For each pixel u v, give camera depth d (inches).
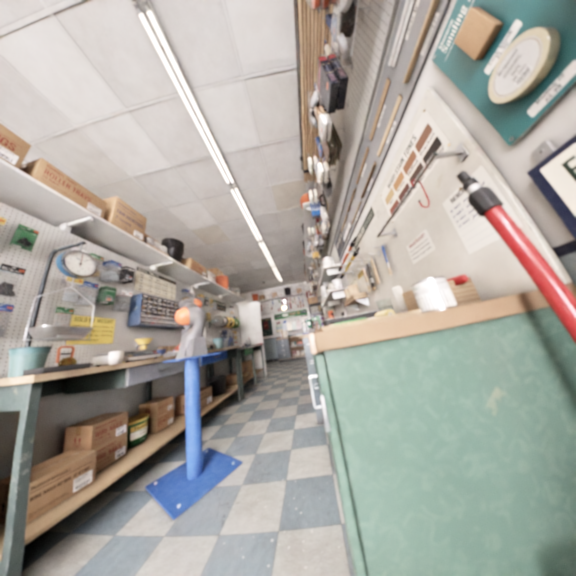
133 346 66.20
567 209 11.31
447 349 12.17
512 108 13.41
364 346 12.78
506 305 12.27
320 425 61.33
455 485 9.83
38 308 39.84
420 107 22.18
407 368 12.08
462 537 8.99
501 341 11.95
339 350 12.86
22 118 52.46
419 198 26.11
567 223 11.46
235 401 104.39
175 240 91.57
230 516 31.54
